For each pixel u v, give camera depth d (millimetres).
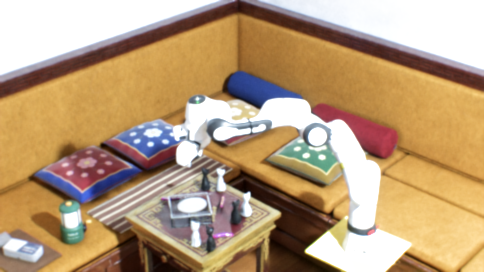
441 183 3934
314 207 3835
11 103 3685
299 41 4453
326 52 4339
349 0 4235
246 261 4070
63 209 3382
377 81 4160
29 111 3779
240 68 4891
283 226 4060
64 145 4022
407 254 3536
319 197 3819
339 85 4359
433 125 4009
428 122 4024
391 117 4182
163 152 4019
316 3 4406
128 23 4220
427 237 3523
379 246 3212
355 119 4208
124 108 4258
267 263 3549
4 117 3680
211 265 3190
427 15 3925
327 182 3824
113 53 4086
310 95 4547
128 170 3869
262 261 3514
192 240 3179
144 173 4000
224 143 4215
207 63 4657
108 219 3624
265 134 4383
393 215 3677
